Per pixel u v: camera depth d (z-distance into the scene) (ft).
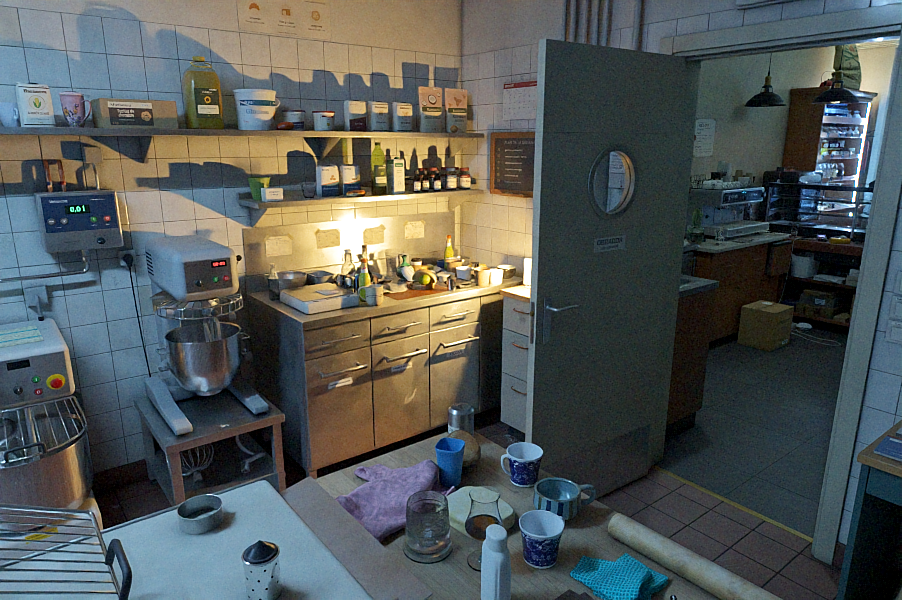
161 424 8.892
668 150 8.884
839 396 7.781
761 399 13.452
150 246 8.994
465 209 13.162
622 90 8.075
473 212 12.964
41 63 8.282
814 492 9.866
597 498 9.698
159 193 9.515
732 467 10.628
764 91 19.034
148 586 2.979
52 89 8.414
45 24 8.225
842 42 7.283
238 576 3.048
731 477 10.310
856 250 17.113
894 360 7.241
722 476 10.341
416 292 10.702
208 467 9.610
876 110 23.714
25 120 7.681
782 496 9.755
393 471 4.708
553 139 7.552
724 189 16.922
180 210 9.753
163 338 9.390
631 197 8.603
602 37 9.753
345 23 10.842
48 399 7.660
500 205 12.265
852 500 7.854
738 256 16.548
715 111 18.718
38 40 8.214
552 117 7.468
